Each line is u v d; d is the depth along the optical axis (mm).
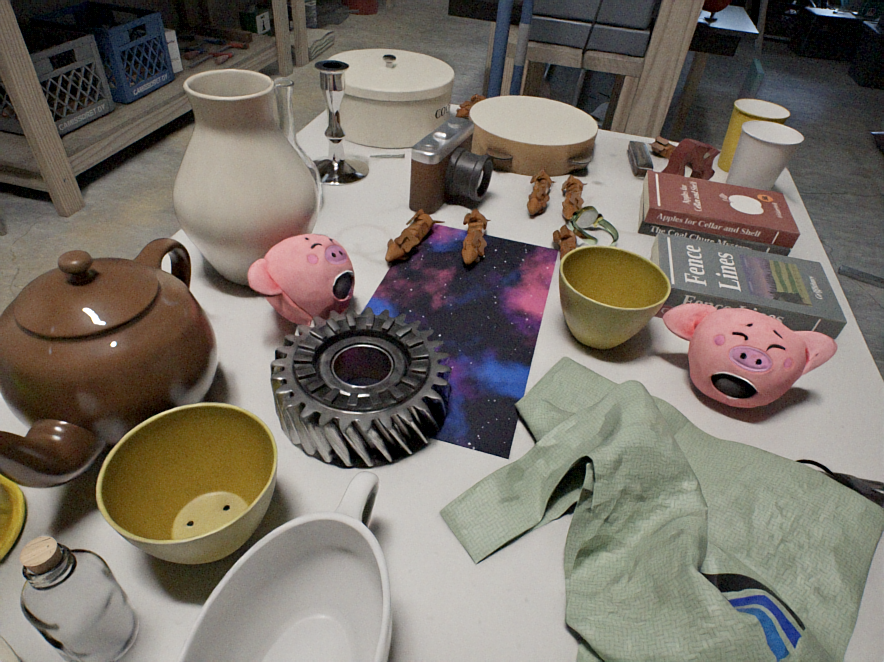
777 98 3577
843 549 393
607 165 882
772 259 631
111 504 336
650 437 398
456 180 722
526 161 820
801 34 4374
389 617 286
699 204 719
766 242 698
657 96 1460
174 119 2677
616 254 570
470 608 364
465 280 626
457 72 3500
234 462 402
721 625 307
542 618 363
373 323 492
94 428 371
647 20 1435
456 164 717
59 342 356
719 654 304
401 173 811
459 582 376
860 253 2209
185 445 391
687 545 345
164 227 1992
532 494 424
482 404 492
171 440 384
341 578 347
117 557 372
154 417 370
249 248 533
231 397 480
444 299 598
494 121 855
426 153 677
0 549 363
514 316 585
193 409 381
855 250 2224
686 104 2251
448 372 463
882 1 4178
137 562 370
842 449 486
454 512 406
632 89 1505
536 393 502
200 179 508
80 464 366
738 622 306
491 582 378
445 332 559
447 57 3715
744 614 313
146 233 1957
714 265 613
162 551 316
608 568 380
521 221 734
